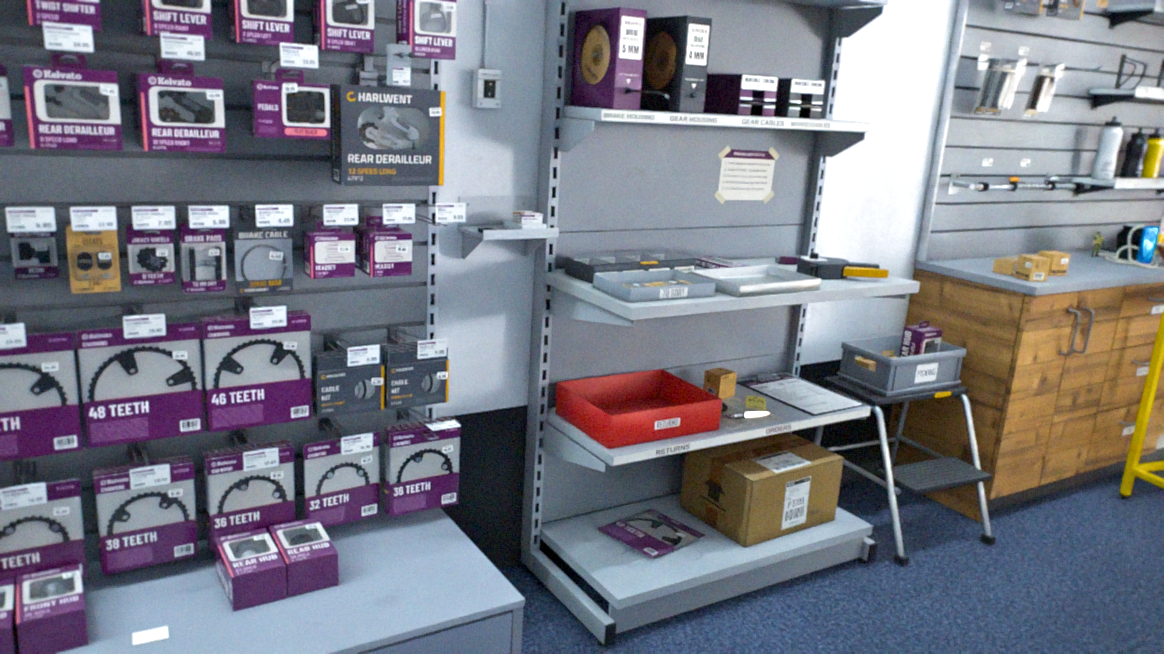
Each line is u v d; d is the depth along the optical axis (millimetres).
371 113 1847
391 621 1762
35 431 1663
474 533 2501
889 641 2351
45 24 1438
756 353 2858
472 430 2411
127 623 1709
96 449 1861
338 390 1945
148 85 1572
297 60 1647
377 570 1942
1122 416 3362
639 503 2740
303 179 1940
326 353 1947
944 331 3121
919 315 3204
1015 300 2885
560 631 2303
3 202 1668
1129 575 2779
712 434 2360
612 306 2066
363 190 2015
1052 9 3031
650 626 2349
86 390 1699
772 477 2493
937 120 3074
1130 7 3281
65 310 1766
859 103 2859
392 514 2098
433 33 1821
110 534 1782
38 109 1494
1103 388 3234
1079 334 3056
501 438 2467
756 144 2635
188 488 1841
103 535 1778
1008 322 2912
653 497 2782
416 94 1837
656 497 2834
